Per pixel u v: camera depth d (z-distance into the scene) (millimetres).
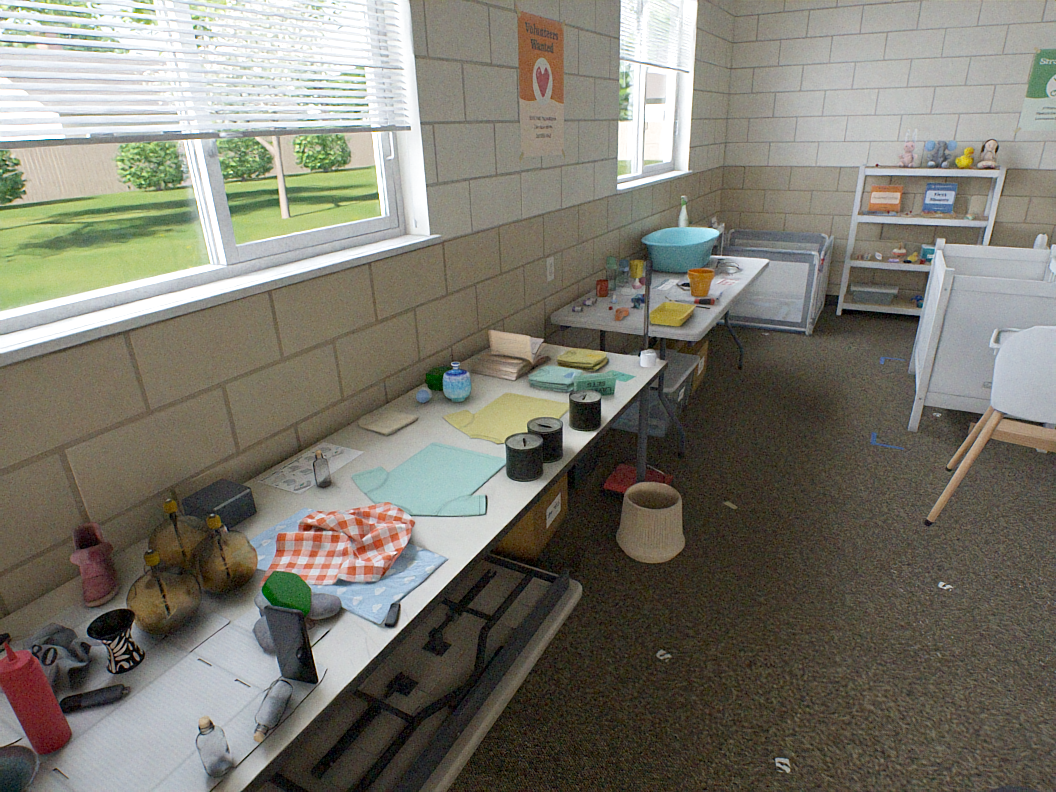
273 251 1856
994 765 1688
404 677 1952
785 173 5708
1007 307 3109
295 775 1689
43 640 1127
